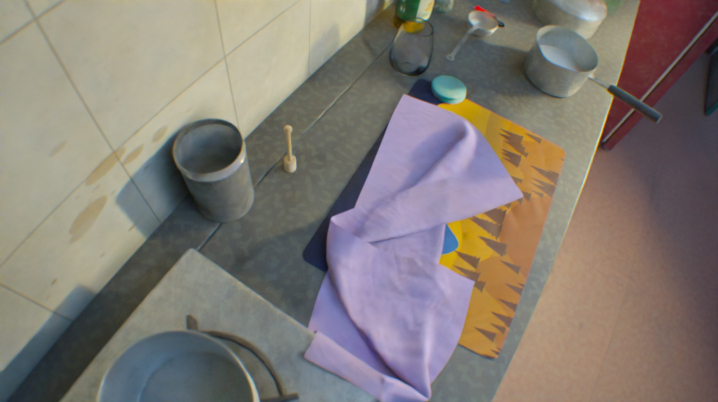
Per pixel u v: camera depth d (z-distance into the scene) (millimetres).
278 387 475
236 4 516
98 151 448
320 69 841
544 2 990
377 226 674
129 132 478
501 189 753
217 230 656
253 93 682
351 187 720
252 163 720
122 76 420
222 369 451
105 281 587
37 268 446
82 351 543
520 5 1049
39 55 318
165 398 427
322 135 764
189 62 504
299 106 789
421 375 550
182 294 521
